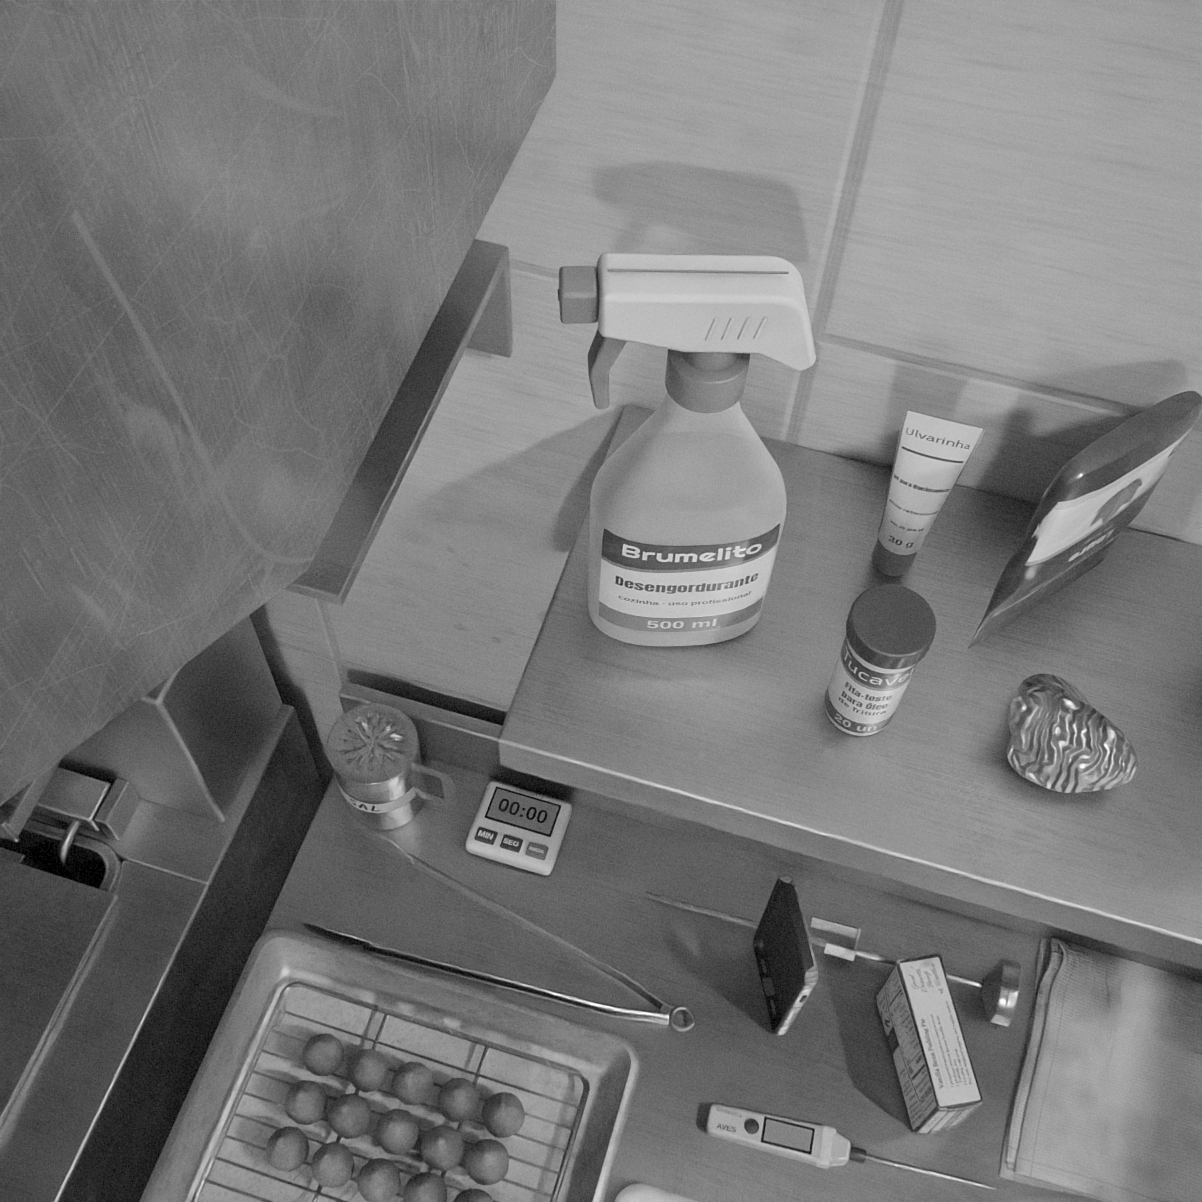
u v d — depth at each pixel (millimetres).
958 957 1106
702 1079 1052
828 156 587
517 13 515
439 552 961
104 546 319
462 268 678
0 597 282
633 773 643
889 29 529
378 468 612
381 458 615
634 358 731
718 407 537
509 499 879
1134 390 645
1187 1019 1070
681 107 589
